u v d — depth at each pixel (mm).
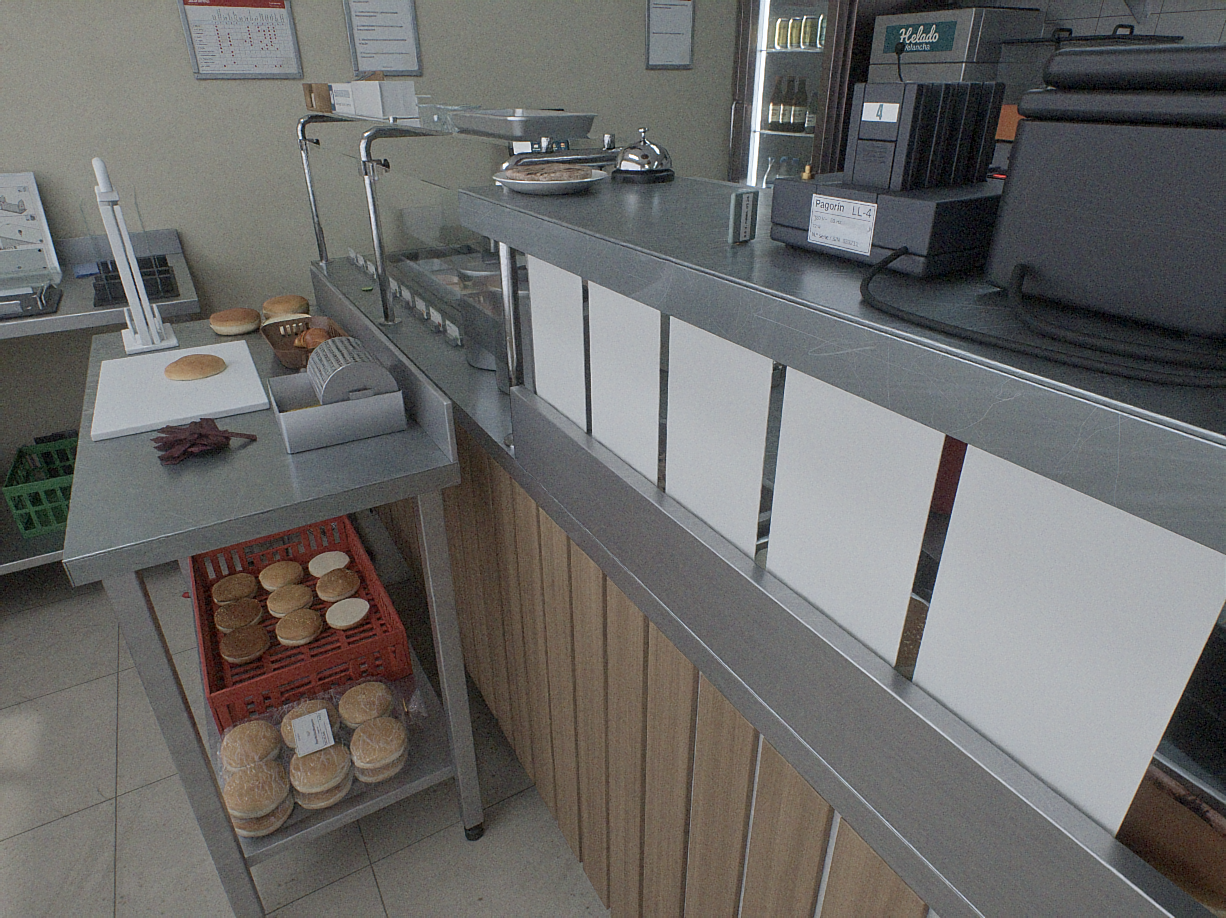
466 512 1457
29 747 1762
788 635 630
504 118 1059
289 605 1849
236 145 2495
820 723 620
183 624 2156
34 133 2222
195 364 1406
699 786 851
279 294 2746
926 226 467
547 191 851
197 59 2347
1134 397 312
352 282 2124
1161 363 348
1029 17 2573
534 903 1420
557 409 1010
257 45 2412
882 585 557
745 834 794
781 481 631
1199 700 685
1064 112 392
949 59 2544
